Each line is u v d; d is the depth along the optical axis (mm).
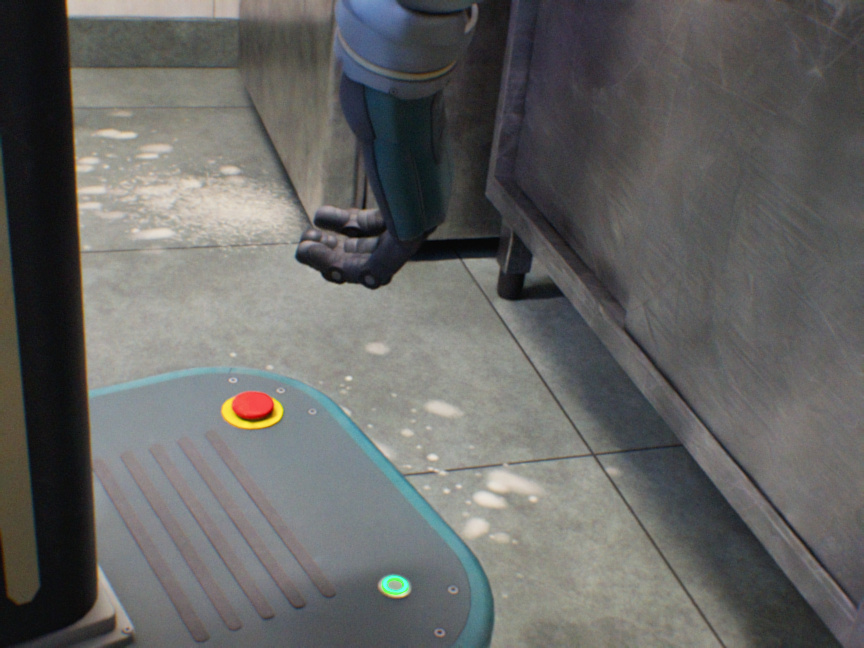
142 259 1635
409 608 764
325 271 645
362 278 635
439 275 1688
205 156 1968
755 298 997
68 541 664
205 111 2145
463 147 1638
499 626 1095
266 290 1597
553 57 1408
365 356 1478
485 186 1681
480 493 1264
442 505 1240
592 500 1274
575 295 1328
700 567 1197
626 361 1220
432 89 557
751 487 1012
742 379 1024
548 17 1414
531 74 1474
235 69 2361
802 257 931
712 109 1042
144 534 796
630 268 1256
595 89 1307
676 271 1120
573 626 1105
